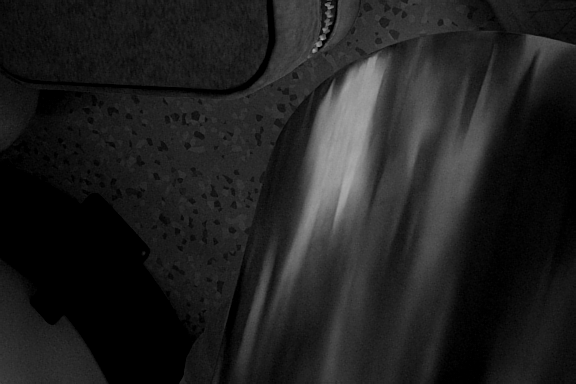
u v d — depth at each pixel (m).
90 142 0.444
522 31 0.346
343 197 0.095
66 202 0.450
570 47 0.103
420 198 0.092
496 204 0.090
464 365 0.081
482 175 0.093
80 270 0.410
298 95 0.402
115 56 0.363
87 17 0.363
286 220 0.099
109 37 0.362
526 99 0.098
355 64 0.109
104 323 0.440
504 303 0.084
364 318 0.084
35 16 0.371
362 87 0.105
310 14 0.351
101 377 0.430
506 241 0.088
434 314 0.083
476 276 0.086
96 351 0.432
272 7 0.337
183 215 0.437
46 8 0.368
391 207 0.092
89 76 0.370
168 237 0.443
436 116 0.098
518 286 0.086
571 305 0.086
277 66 0.344
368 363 0.081
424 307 0.084
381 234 0.090
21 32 0.375
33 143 0.455
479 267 0.086
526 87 0.099
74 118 0.444
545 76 0.100
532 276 0.086
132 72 0.363
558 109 0.098
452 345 0.082
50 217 0.440
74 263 0.410
